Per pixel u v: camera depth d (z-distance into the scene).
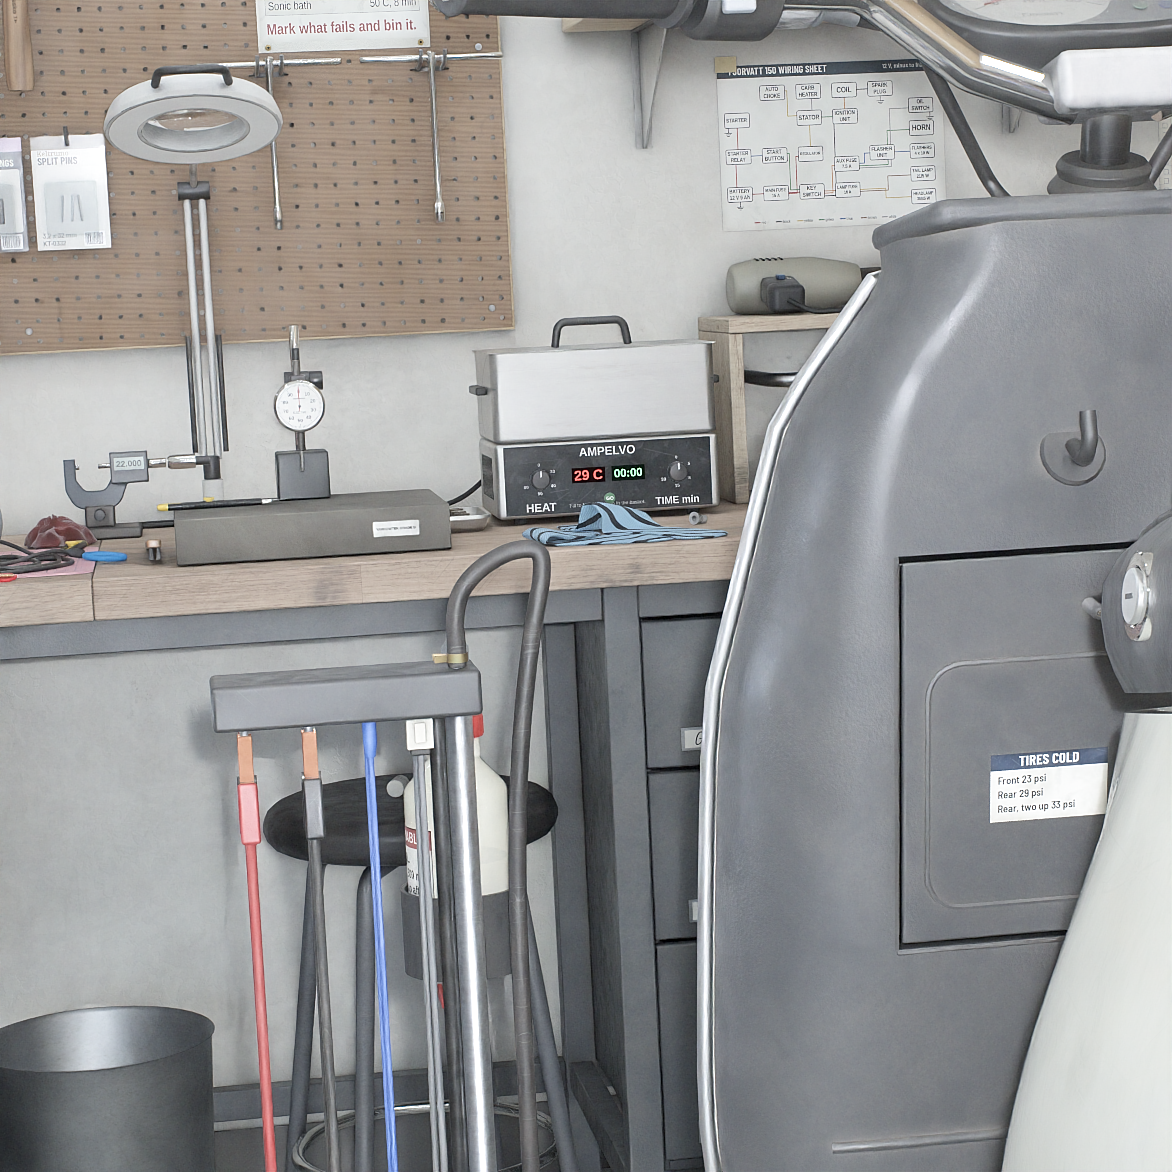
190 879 3.643
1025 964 1.460
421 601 3.060
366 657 3.647
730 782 1.476
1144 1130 0.832
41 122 3.490
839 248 3.682
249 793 1.562
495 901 1.650
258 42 3.518
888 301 1.406
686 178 3.642
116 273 3.523
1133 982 0.891
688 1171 3.737
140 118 3.096
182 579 2.983
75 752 3.603
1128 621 0.990
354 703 1.566
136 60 3.499
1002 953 1.456
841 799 1.427
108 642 3.015
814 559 1.411
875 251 3.690
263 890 3.659
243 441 3.593
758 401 3.688
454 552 3.064
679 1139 3.187
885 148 3.676
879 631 1.404
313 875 1.582
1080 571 1.412
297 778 3.650
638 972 3.136
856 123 3.666
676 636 3.124
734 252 3.662
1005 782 1.432
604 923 3.521
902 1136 1.472
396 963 3.696
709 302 3.664
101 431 3.565
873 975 1.449
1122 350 1.391
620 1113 3.441
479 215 3.583
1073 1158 0.908
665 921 3.157
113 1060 3.421
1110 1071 0.885
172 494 3.587
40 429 3.553
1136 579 0.983
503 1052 3.730
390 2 3.537
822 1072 1.463
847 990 1.451
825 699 1.418
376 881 1.587
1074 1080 0.928
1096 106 1.412
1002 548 1.403
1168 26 1.457
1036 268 1.377
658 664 3.124
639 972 3.136
